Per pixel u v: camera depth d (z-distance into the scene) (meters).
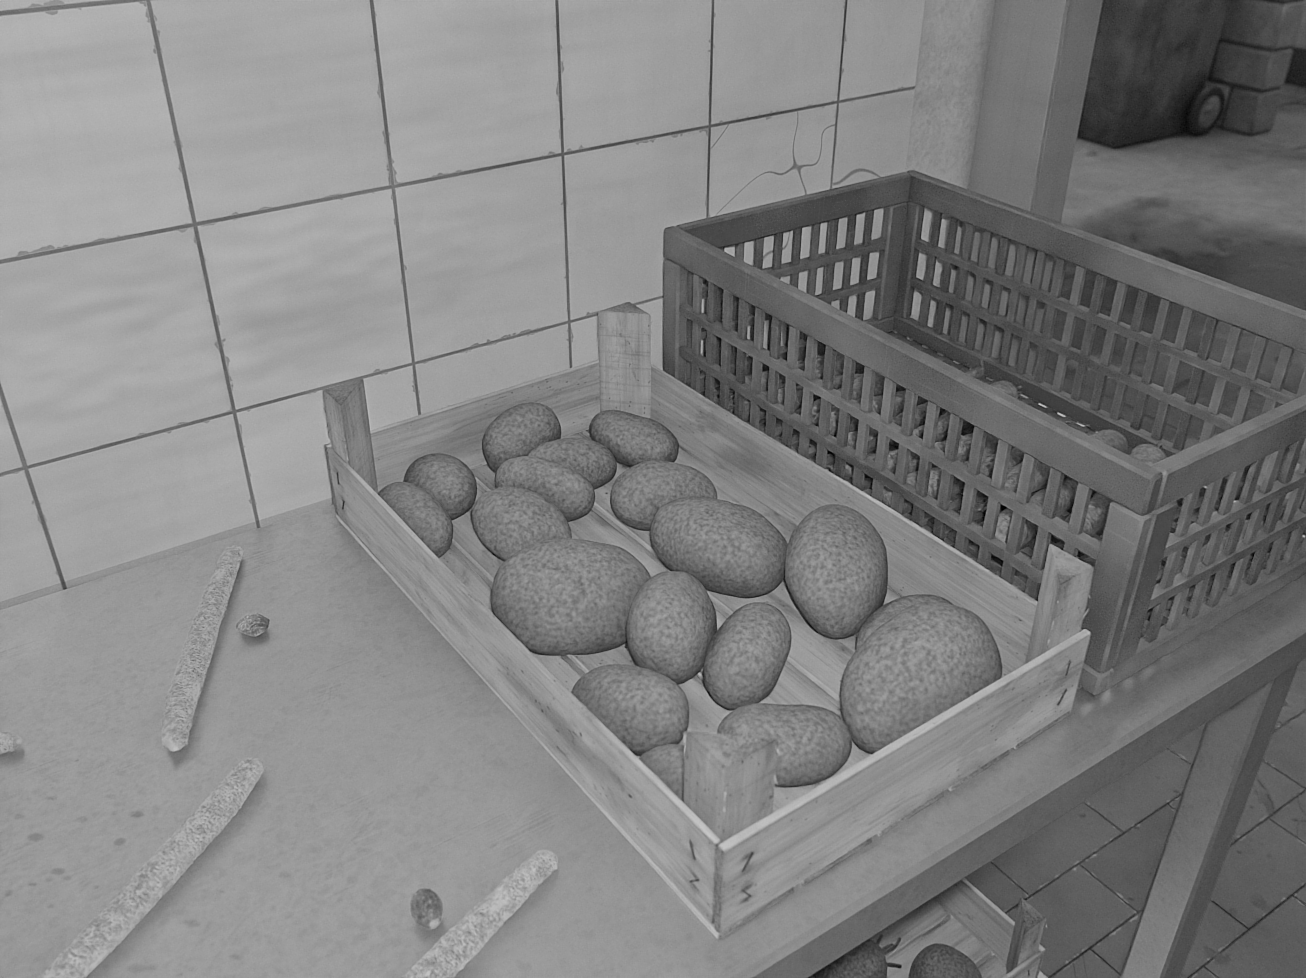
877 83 1.141
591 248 1.040
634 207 1.046
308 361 0.936
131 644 0.839
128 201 0.808
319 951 0.627
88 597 0.885
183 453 0.912
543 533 0.882
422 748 0.753
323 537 0.952
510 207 0.976
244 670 0.816
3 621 0.861
